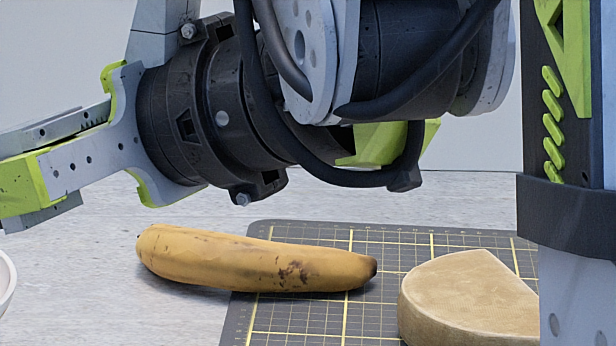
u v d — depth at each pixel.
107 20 1.177
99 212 1.111
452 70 0.592
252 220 1.106
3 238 1.059
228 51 0.681
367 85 0.584
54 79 1.188
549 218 0.427
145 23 0.704
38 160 0.655
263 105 0.641
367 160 0.649
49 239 1.060
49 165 0.659
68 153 0.669
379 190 1.172
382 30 0.581
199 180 0.710
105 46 1.182
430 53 0.587
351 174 0.656
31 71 1.186
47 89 1.190
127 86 0.703
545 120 0.430
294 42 0.607
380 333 0.930
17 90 1.190
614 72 0.411
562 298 0.438
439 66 0.578
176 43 0.710
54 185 0.659
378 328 0.936
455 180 1.199
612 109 0.412
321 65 0.581
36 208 0.654
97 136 0.683
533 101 0.437
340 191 1.168
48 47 1.181
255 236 1.069
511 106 1.206
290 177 1.193
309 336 0.923
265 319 0.943
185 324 0.940
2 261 0.813
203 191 1.158
